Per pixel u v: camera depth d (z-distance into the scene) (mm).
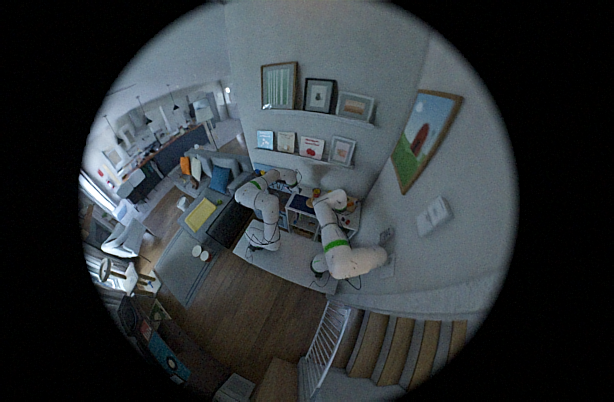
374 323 910
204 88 4134
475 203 137
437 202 265
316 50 459
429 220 287
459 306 88
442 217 232
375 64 413
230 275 1428
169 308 929
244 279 1416
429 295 186
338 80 581
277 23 334
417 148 430
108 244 566
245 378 555
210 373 383
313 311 1195
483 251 90
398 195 594
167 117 2960
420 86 361
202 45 721
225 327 977
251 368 667
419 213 381
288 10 249
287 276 959
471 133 137
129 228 978
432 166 337
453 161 225
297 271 987
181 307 1000
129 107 1254
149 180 2329
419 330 576
